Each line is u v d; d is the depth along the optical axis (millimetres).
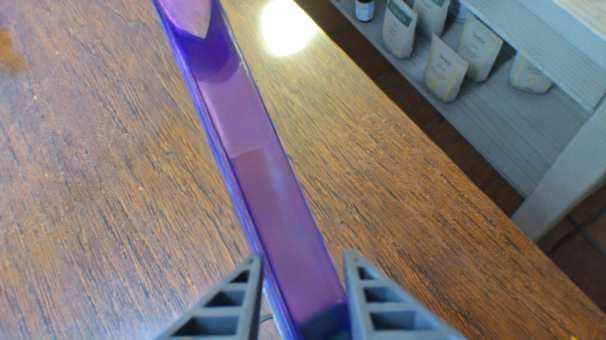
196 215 578
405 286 518
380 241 542
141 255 564
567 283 503
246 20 699
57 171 624
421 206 554
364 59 1705
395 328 126
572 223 1394
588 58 729
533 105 1335
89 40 714
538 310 495
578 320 487
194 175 601
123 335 527
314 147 600
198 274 547
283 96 637
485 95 1364
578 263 1340
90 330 533
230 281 143
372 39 1488
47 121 660
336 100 626
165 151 620
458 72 1244
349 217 557
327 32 1773
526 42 823
